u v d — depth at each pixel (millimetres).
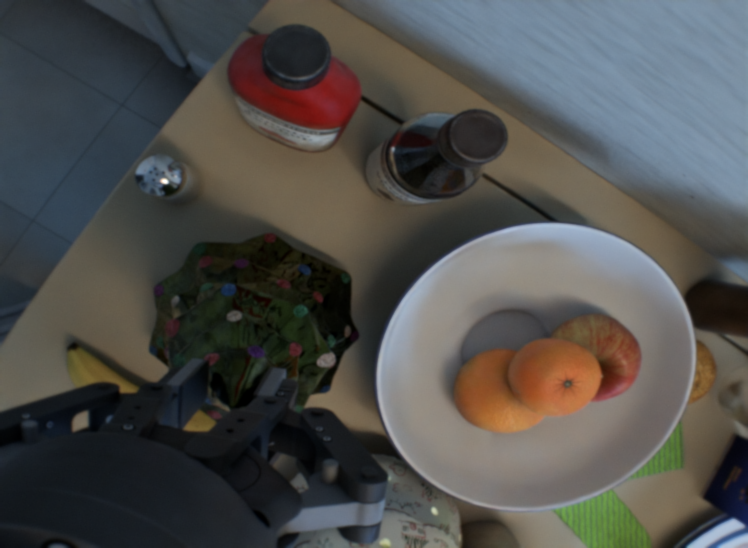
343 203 528
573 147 531
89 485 123
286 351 319
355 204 529
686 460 597
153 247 510
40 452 138
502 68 459
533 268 517
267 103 370
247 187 516
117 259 507
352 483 184
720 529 577
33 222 1192
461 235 544
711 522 584
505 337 550
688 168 438
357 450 204
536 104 488
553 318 544
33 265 1199
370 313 540
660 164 460
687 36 296
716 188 440
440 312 514
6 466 136
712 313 536
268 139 514
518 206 548
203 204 512
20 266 1196
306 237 526
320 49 318
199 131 506
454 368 535
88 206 1204
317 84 338
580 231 463
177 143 504
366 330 540
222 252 466
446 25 441
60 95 1176
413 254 540
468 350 546
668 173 466
